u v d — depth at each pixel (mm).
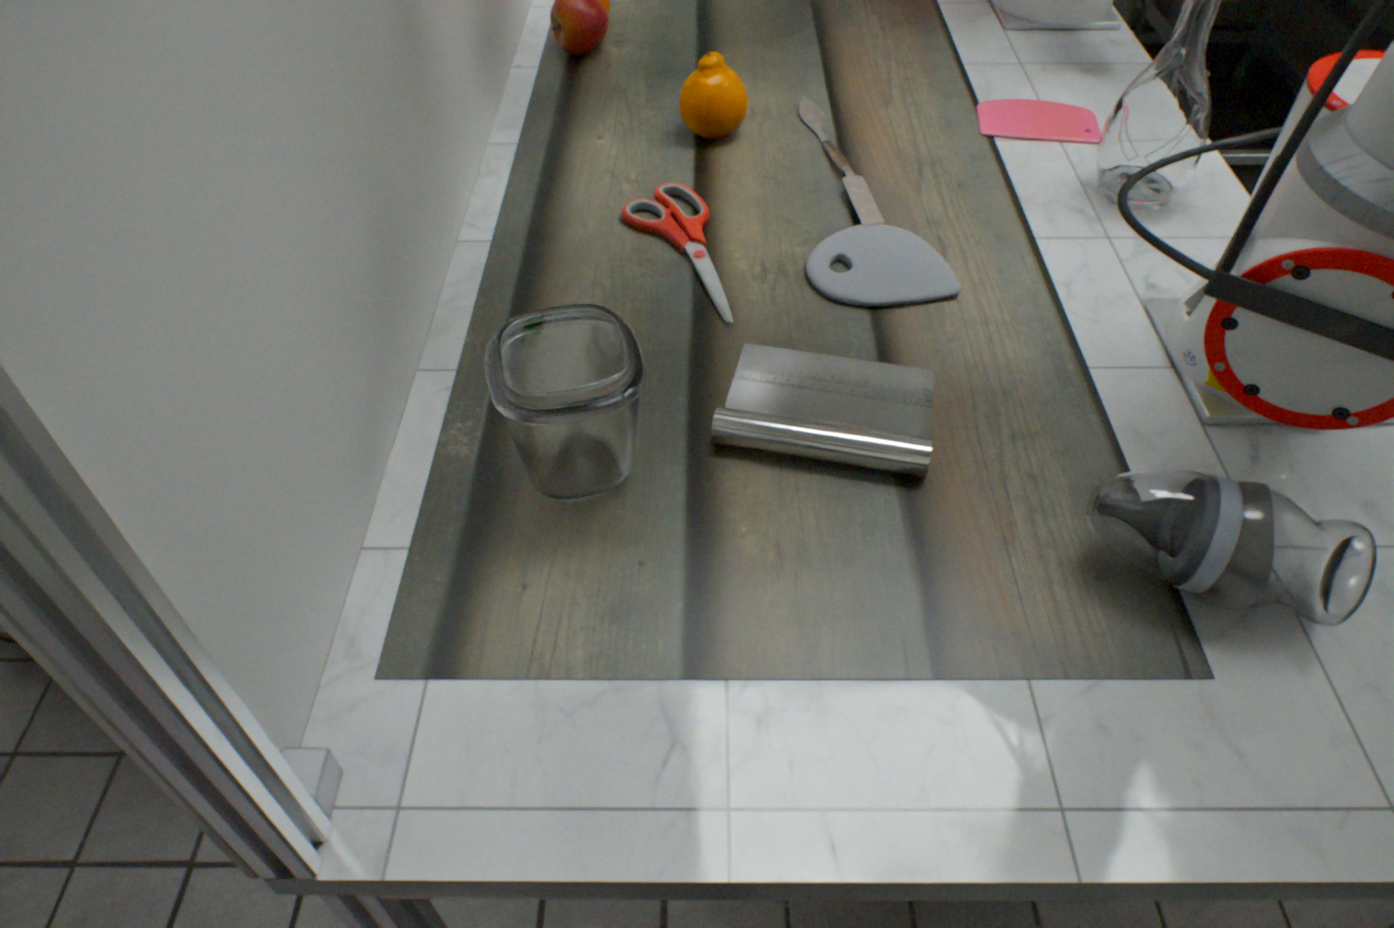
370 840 501
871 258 832
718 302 797
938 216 892
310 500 553
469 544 634
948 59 1117
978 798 513
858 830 502
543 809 511
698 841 499
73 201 346
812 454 667
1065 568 615
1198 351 713
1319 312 502
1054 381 736
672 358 759
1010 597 600
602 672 567
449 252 851
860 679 563
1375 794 511
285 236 521
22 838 1291
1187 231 873
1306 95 601
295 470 533
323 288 572
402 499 663
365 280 642
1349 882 482
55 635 321
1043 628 584
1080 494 657
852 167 954
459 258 857
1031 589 604
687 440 697
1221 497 554
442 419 716
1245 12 2629
